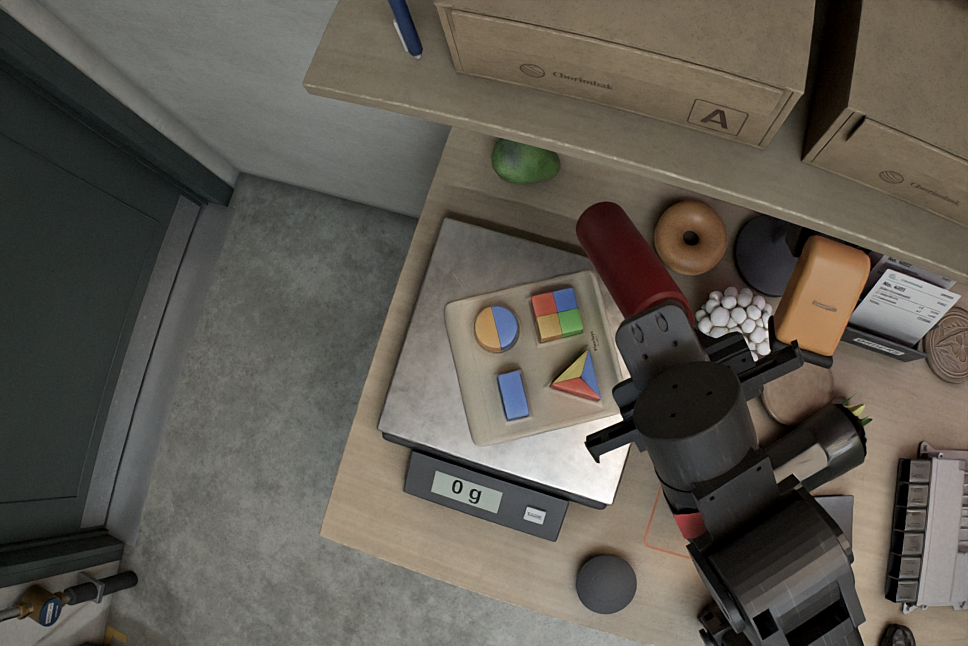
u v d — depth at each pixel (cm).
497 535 84.5
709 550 36.6
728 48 35.9
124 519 181.5
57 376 148.9
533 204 90.4
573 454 80.4
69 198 137.6
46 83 112.7
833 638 32.0
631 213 89.0
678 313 41.2
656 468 37.9
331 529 86.6
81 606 163.6
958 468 75.7
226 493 180.2
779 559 32.1
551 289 82.6
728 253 87.0
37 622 134.4
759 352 78.7
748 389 47.3
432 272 85.4
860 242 43.2
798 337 62.0
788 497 36.5
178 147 160.6
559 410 80.0
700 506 35.0
